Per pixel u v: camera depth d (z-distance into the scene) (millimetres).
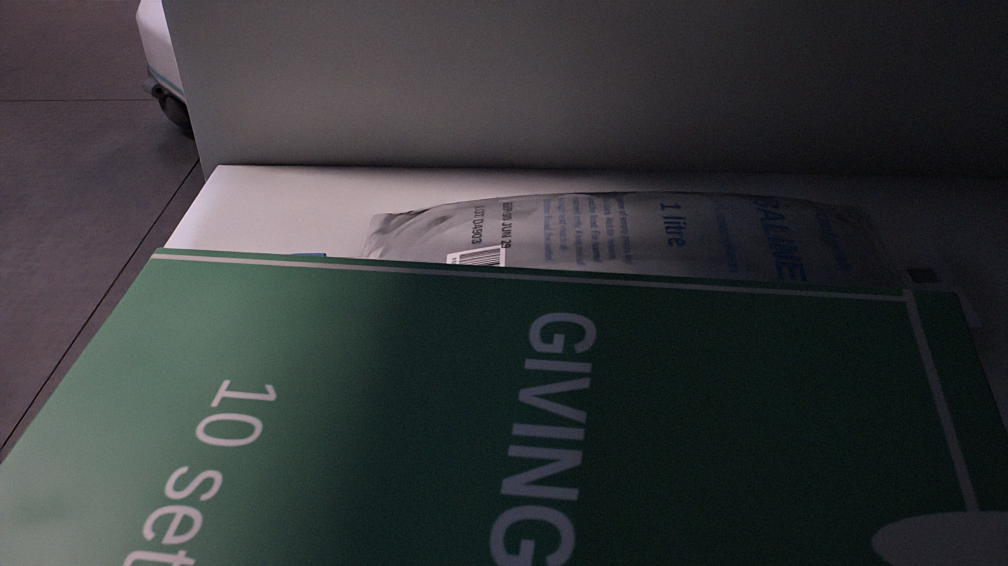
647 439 240
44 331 1235
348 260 308
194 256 312
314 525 221
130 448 243
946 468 228
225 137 595
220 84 572
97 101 1801
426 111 572
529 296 289
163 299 294
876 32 517
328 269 304
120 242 1401
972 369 256
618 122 565
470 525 220
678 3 518
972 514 216
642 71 544
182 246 531
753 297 285
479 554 213
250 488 231
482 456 237
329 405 254
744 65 536
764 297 285
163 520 223
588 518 220
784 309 280
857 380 254
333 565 212
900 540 212
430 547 215
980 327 452
